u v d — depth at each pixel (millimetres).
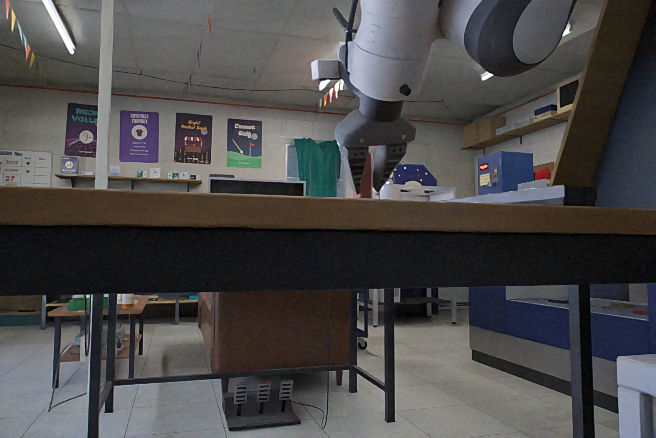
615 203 602
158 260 382
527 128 5675
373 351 3813
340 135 624
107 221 346
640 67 573
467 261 459
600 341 2449
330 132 6425
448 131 6927
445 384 2871
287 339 2721
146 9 3841
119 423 2205
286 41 4418
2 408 2408
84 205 342
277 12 3882
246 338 2656
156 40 4406
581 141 609
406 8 514
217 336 2618
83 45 4519
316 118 6383
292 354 2720
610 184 609
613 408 2382
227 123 6049
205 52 4669
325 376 3046
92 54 4726
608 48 570
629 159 584
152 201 355
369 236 433
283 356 2706
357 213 399
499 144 6465
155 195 356
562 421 2250
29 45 4523
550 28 483
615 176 603
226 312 2636
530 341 2932
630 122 584
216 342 2616
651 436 260
